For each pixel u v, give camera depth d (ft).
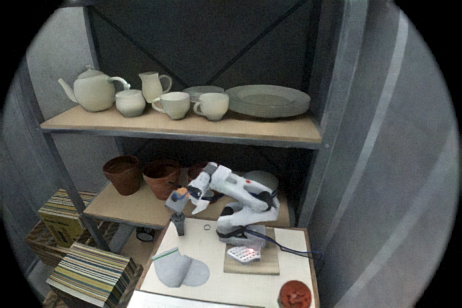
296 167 3.271
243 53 2.438
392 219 0.954
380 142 1.183
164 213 2.658
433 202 0.730
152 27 2.420
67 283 2.371
